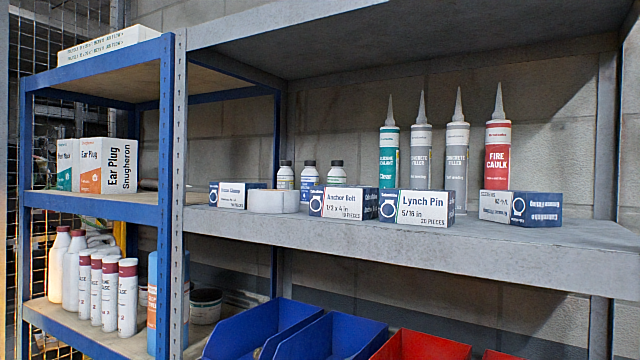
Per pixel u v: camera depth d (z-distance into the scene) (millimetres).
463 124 815
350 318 997
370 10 712
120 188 1297
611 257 437
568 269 460
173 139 902
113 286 1145
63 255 1371
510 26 771
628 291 428
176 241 873
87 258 1229
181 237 863
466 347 835
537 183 870
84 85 1399
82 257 1226
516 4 674
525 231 585
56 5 8324
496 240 504
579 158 826
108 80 1313
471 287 949
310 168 1035
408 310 1039
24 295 1395
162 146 902
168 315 903
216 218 803
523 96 886
